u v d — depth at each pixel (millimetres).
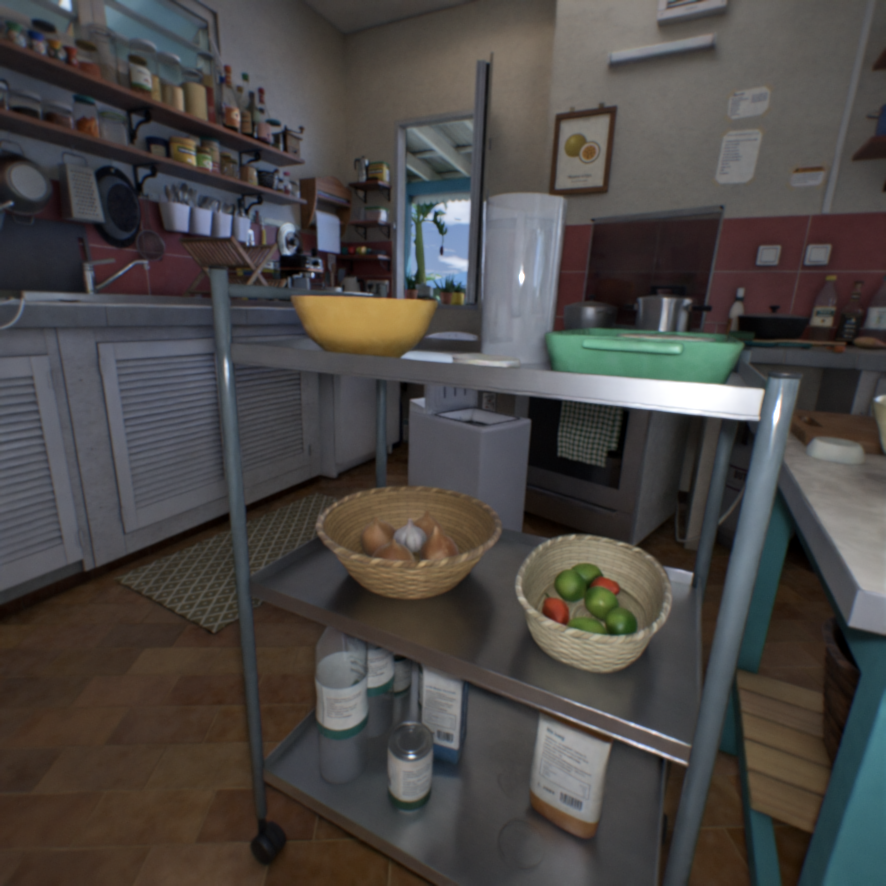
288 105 2934
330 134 3281
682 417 2173
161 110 2120
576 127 2435
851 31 1935
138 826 919
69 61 1788
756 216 2197
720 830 948
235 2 2534
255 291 677
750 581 417
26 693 1216
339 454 2712
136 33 2234
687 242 2328
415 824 773
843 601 366
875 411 553
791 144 2090
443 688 841
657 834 771
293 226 3078
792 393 375
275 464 2388
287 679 1290
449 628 681
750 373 562
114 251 2180
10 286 1839
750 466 404
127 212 2142
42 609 1542
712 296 2330
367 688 890
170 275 2426
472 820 782
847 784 431
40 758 1046
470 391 1988
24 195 1791
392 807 798
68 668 1302
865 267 2060
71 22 1977
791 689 1007
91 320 1513
